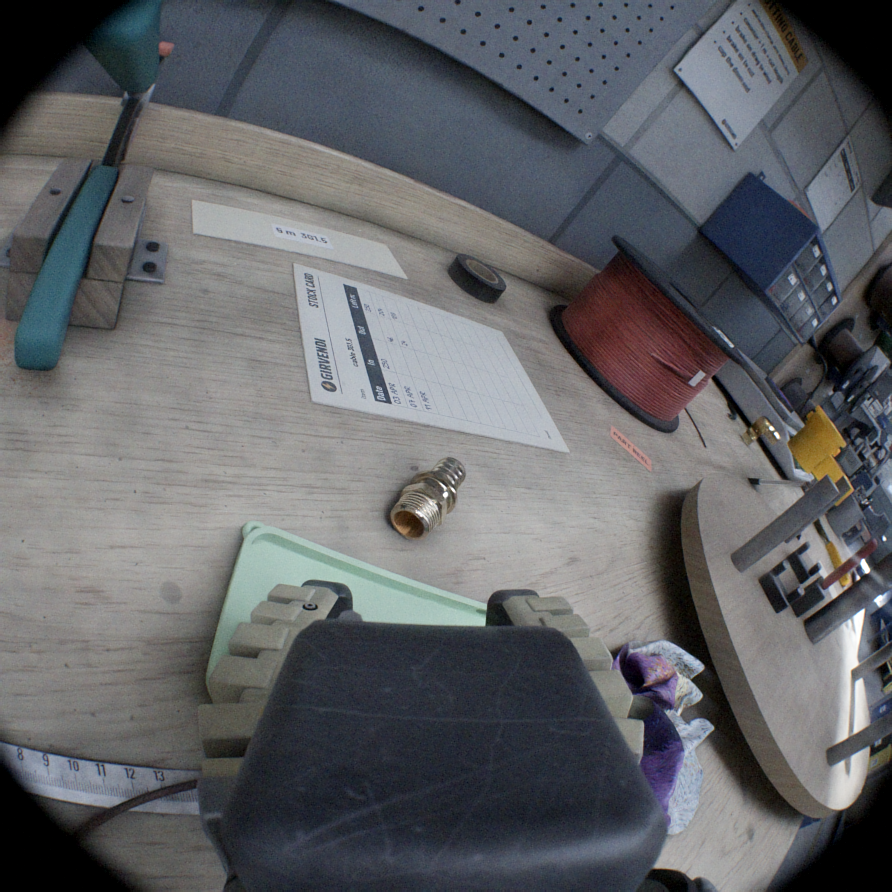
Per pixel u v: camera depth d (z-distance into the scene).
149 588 0.152
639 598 0.319
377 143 0.437
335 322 0.330
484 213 0.540
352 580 0.202
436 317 0.419
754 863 0.189
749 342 1.122
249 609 0.167
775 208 0.600
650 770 0.198
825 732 0.258
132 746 0.111
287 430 0.245
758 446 0.921
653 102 0.486
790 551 0.456
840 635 0.412
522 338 0.500
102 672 0.121
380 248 0.458
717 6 0.356
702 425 0.713
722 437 0.751
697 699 0.254
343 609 0.116
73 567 0.136
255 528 0.182
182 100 0.311
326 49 0.330
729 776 0.241
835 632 0.405
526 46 0.374
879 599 6.191
